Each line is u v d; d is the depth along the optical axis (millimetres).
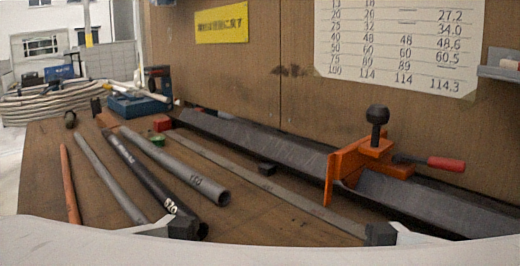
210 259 63
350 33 468
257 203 405
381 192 388
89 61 7587
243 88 730
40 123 850
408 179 406
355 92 492
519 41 276
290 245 317
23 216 75
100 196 415
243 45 690
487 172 346
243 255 66
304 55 558
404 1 381
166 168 499
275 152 542
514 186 317
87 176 479
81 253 58
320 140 580
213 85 833
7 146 3043
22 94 1181
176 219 116
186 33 888
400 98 431
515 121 303
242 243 322
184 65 944
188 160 552
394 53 418
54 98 1010
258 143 580
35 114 967
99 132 734
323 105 553
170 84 920
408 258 61
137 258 60
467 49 332
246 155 574
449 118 376
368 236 115
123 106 840
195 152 591
